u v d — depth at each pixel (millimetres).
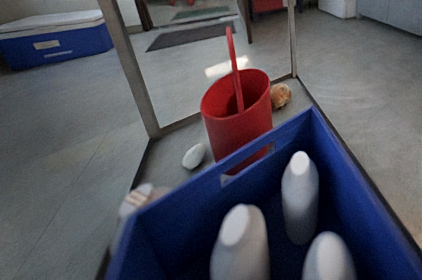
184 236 257
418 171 565
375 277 241
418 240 425
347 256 216
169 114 775
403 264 188
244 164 392
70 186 526
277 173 349
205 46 1402
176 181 384
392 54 1285
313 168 307
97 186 526
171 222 240
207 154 438
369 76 1037
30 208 479
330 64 1158
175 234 248
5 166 577
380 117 762
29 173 558
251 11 2003
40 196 503
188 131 498
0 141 657
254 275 216
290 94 605
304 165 283
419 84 969
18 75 1039
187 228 257
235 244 206
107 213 469
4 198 499
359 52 1313
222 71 1081
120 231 237
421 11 1362
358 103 838
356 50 1343
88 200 495
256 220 244
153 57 1239
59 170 566
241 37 1571
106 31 1333
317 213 306
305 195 272
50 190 516
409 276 183
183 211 247
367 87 945
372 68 1115
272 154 329
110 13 367
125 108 806
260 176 323
